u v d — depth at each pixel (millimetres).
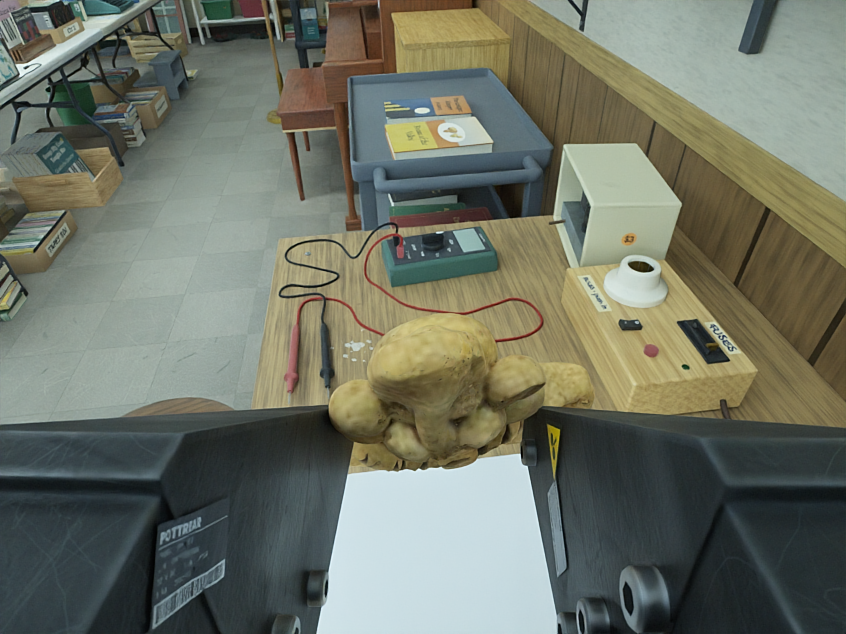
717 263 755
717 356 530
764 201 647
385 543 453
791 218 607
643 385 510
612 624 65
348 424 99
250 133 3672
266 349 650
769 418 546
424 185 1083
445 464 140
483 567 435
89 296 2257
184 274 2363
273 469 70
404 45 1623
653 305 596
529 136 1278
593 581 73
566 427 89
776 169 622
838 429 53
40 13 2662
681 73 797
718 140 720
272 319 694
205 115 3993
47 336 2062
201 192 2989
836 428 54
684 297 609
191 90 4499
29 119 4072
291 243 838
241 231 2639
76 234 2670
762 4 595
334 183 3023
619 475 63
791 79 592
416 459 101
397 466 147
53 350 1998
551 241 820
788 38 590
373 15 2428
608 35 1015
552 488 99
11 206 2936
